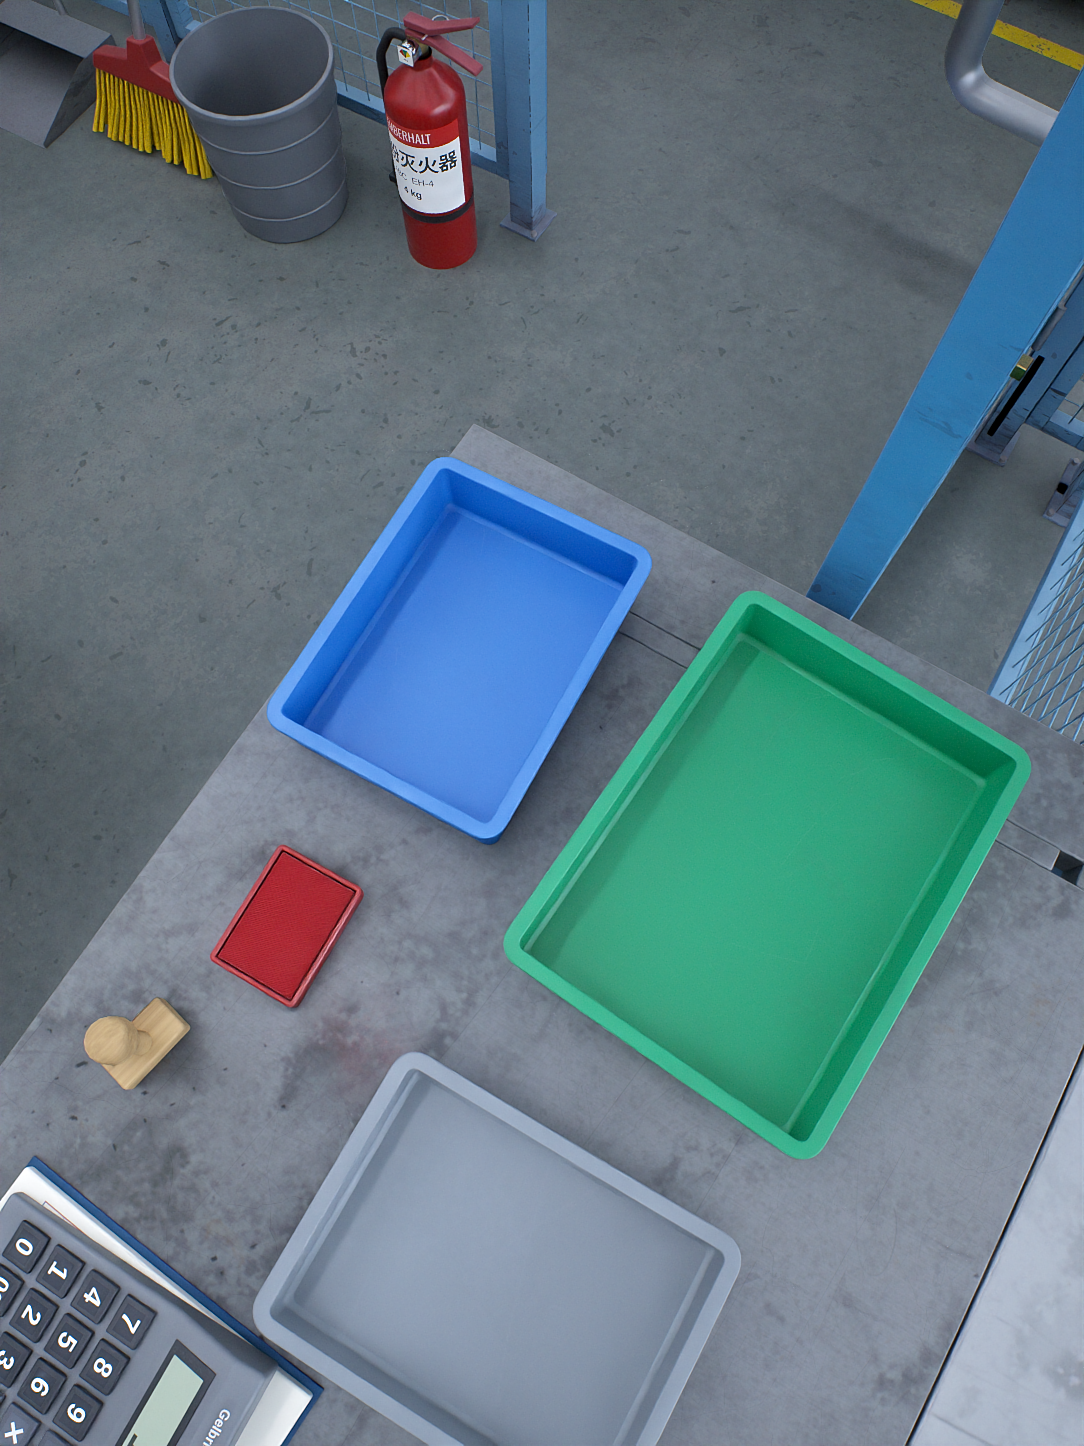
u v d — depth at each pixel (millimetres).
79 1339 512
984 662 1612
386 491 1723
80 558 1688
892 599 1649
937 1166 565
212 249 1903
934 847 621
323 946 601
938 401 507
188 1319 516
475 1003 597
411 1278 546
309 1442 523
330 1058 588
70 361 1821
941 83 2035
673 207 1925
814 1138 525
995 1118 573
